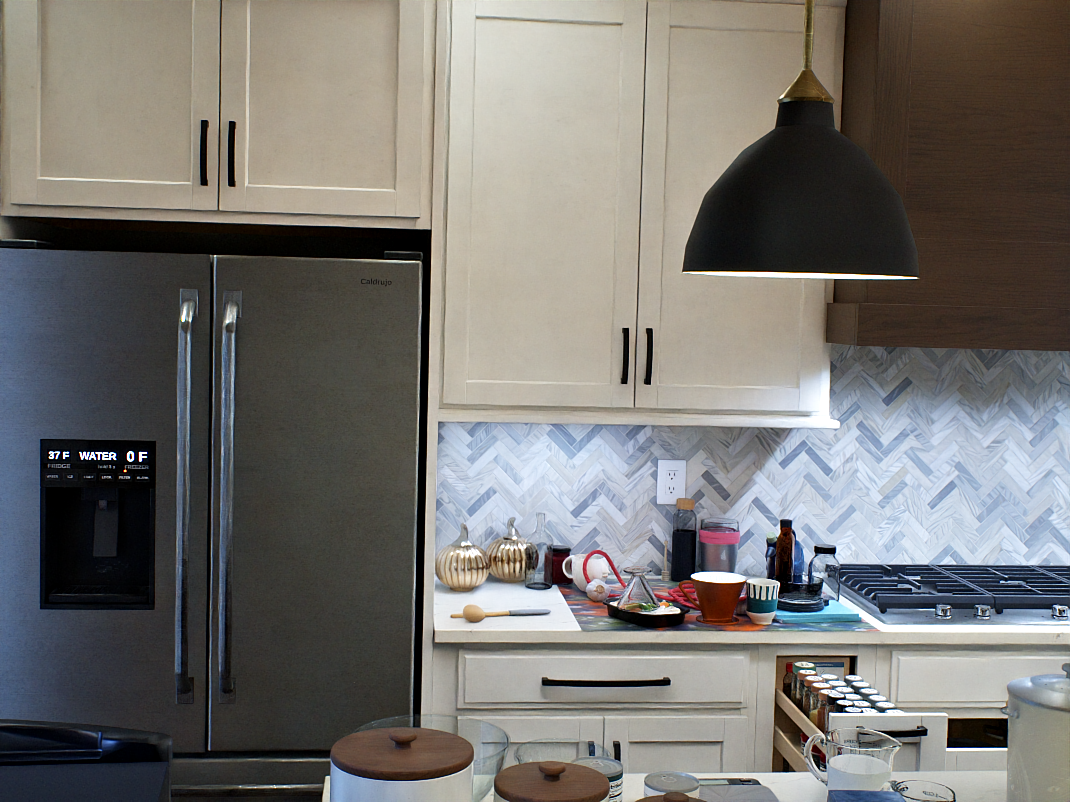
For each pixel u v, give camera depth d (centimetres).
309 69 314.8
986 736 370.3
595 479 390.6
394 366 309.4
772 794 213.2
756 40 355.2
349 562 311.5
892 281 338.3
